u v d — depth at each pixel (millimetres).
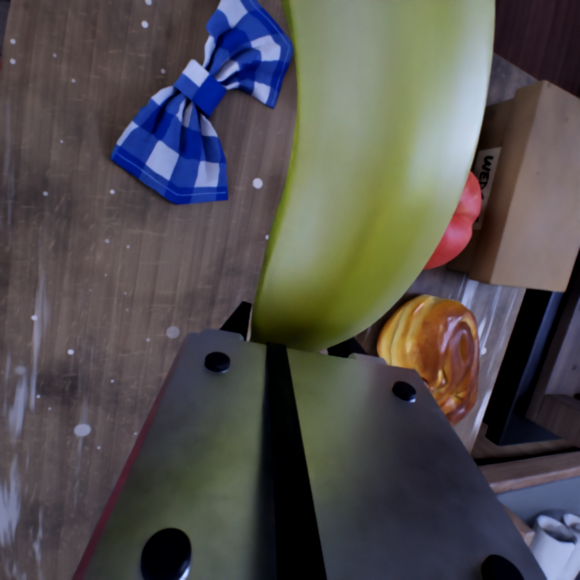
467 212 217
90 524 249
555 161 262
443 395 297
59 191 194
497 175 268
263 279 101
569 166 270
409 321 279
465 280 332
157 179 205
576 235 294
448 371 283
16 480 222
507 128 262
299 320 101
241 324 119
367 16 61
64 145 190
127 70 192
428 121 70
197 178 213
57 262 202
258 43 204
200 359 78
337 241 84
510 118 261
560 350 401
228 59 200
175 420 60
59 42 178
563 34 444
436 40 63
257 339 119
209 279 239
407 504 55
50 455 227
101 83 189
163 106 193
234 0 195
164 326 235
